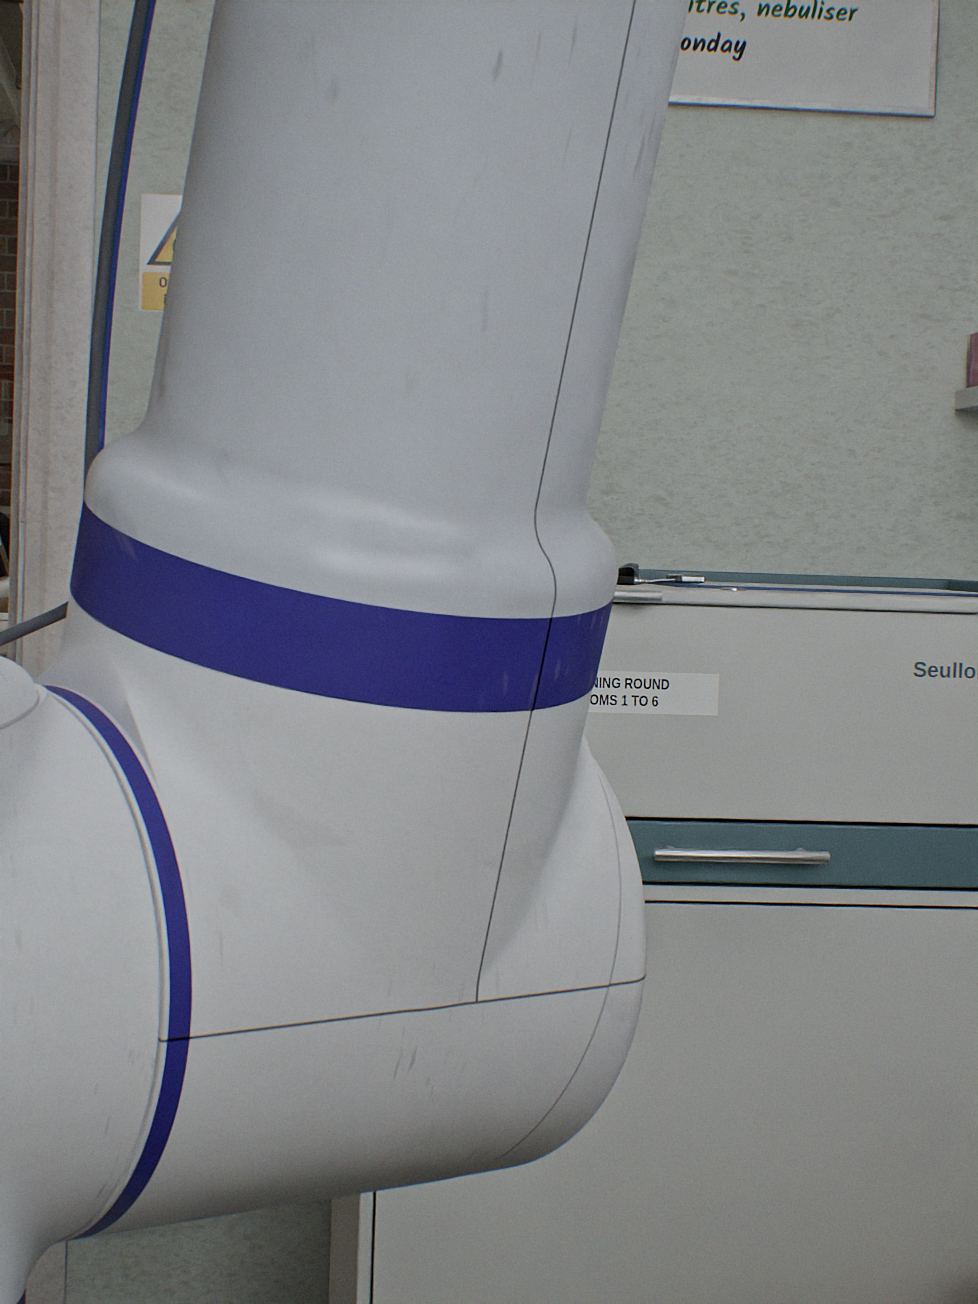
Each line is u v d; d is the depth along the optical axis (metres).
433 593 0.692
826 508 3.092
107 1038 0.669
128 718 0.711
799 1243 2.527
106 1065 0.670
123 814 0.687
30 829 0.668
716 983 2.507
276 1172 0.731
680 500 3.073
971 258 3.097
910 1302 2.541
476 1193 2.491
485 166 0.677
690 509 3.075
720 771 2.498
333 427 0.692
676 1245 2.514
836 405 3.088
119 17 2.981
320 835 0.705
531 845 0.745
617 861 0.782
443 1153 0.771
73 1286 3.040
